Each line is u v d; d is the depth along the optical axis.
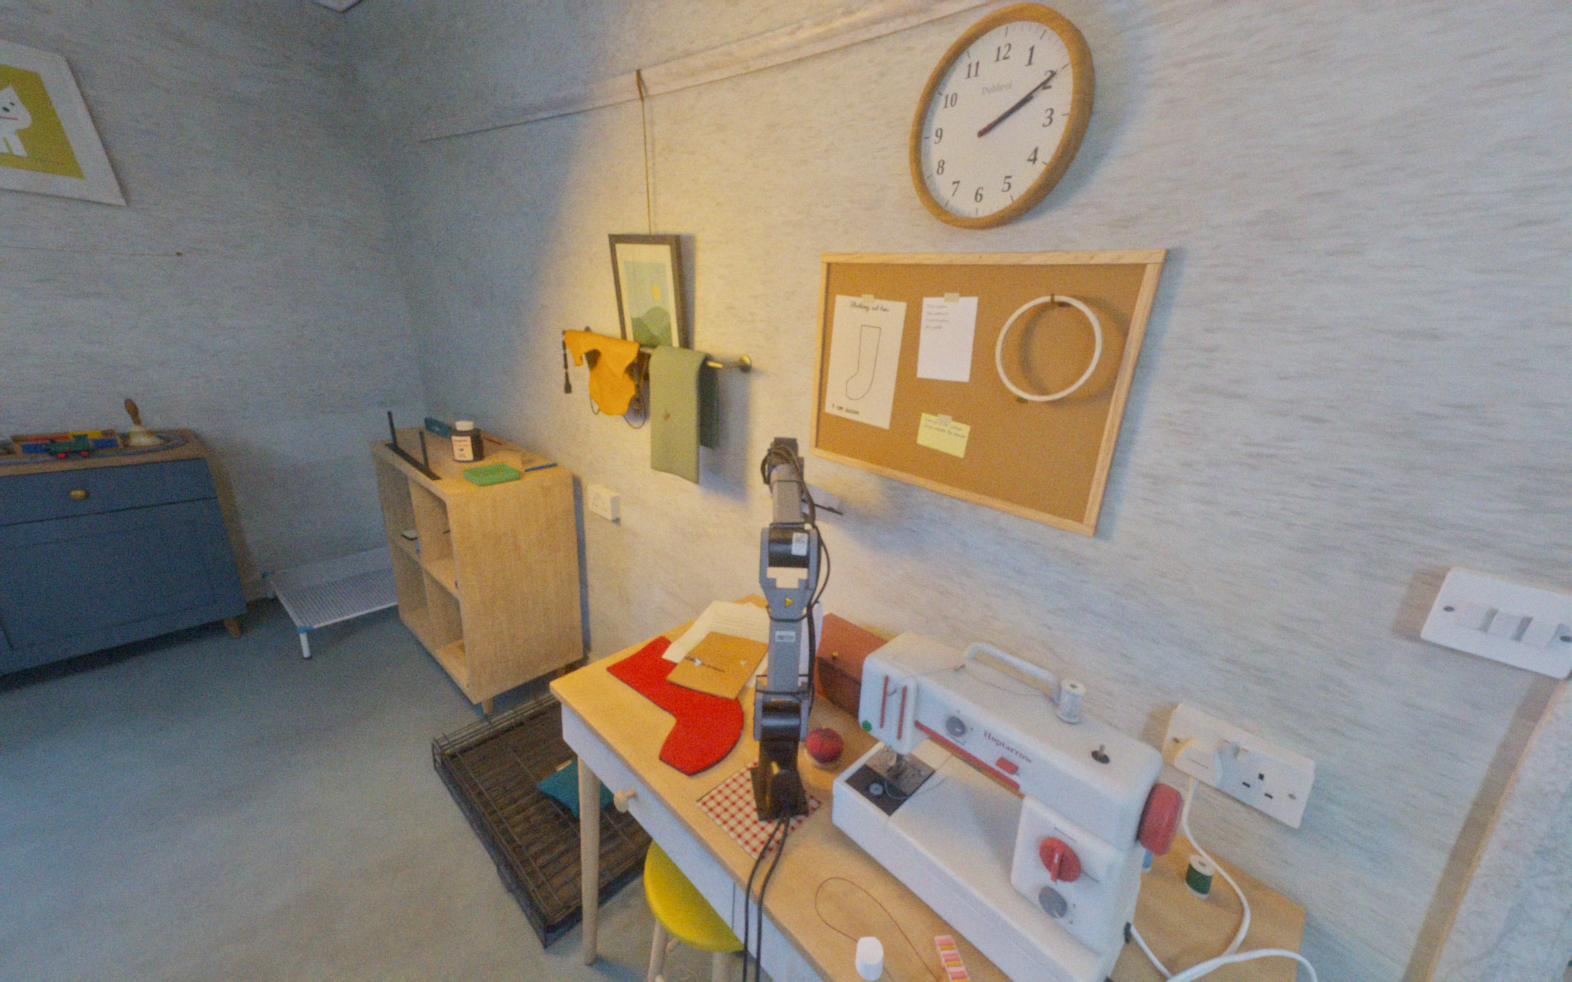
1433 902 0.844
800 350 1.358
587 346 1.790
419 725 2.192
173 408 2.631
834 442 1.332
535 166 1.972
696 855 0.979
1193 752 0.921
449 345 2.802
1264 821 0.937
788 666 0.916
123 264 2.469
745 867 0.889
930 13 1.021
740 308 1.465
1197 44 0.817
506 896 1.640
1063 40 0.875
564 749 2.072
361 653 2.569
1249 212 0.808
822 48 1.167
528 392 2.363
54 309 2.403
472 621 2.055
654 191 1.598
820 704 1.216
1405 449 0.761
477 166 2.236
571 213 1.890
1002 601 1.138
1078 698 0.765
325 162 2.748
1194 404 0.878
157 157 2.466
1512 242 0.692
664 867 1.210
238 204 2.613
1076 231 0.936
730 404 1.561
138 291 2.505
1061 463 1.006
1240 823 0.958
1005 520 1.101
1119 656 1.017
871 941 0.784
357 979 1.485
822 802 0.997
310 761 2.051
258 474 2.844
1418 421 0.751
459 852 1.751
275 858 1.753
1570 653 0.708
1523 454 0.713
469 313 2.576
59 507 2.231
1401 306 0.743
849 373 1.265
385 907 1.623
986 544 1.136
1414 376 0.746
